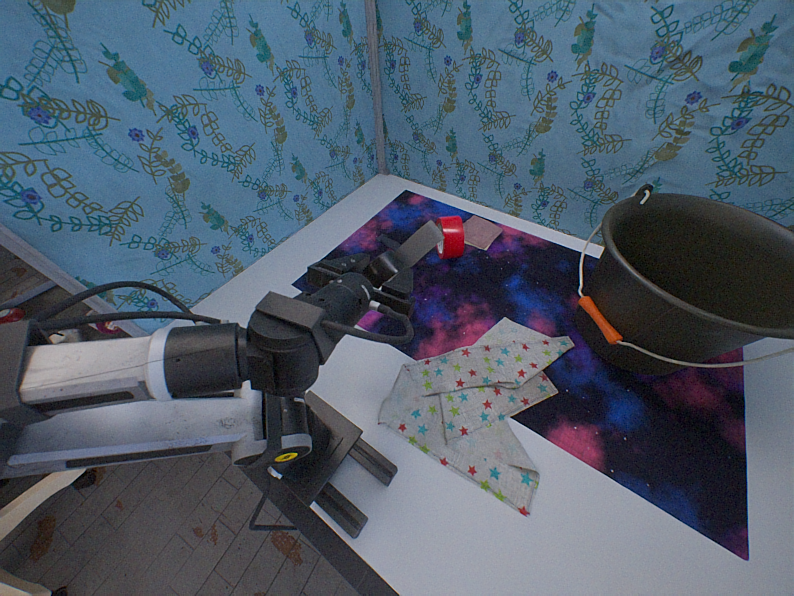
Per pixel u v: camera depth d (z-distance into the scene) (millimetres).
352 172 970
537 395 557
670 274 627
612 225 514
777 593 388
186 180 584
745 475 470
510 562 413
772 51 463
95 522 1067
